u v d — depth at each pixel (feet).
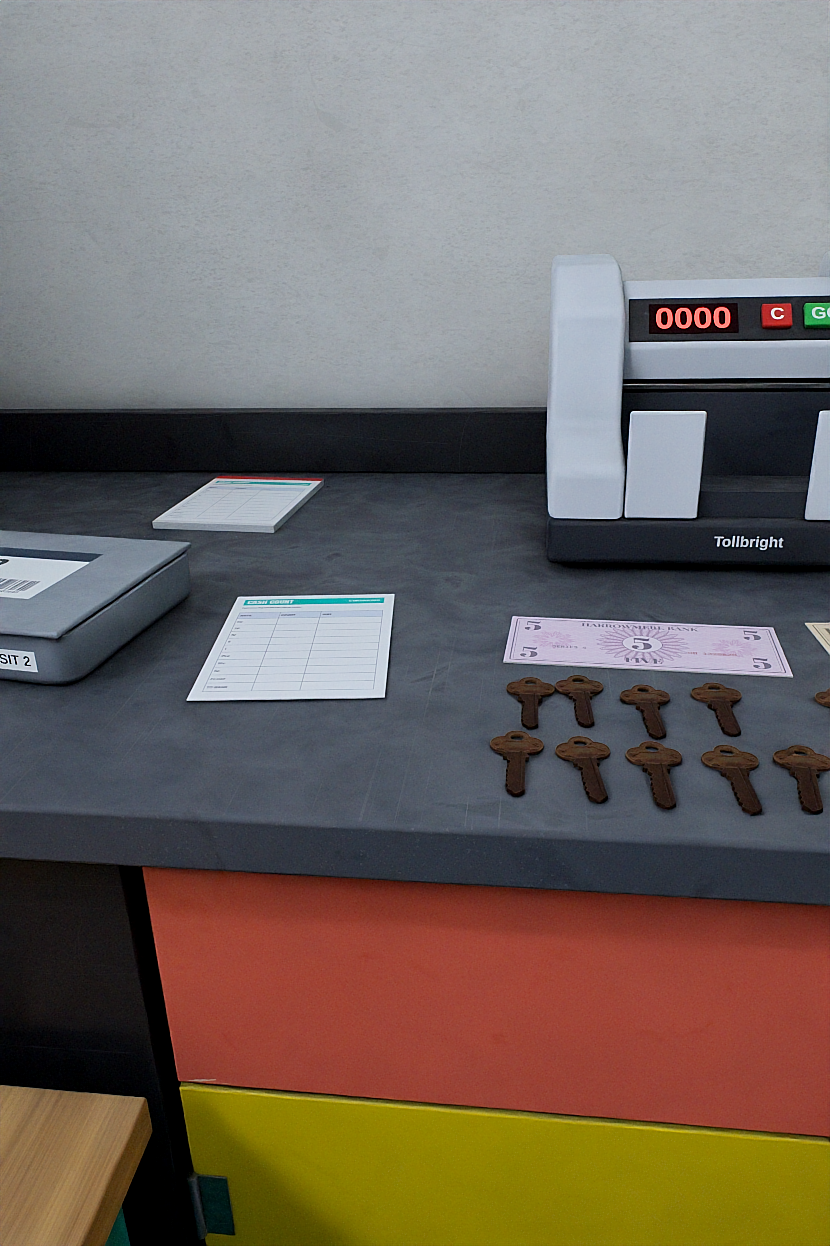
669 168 2.724
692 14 2.572
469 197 2.817
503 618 1.978
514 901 1.429
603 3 2.586
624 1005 1.484
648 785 1.395
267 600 2.087
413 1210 1.733
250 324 3.041
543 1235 1.718
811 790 1.359
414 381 3.050
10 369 3.196
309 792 1.402
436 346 2.998
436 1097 1.612
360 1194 1.733
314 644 1.868
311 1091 1.643
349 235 2.899
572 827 1.306
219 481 2.978
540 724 1.568
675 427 2.051
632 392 2.336
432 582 2.180
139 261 3.005
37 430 3.188
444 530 2.531
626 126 2.695
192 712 1.638
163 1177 1.779
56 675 1.719
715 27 2.577
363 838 1.334
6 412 3.183
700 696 1.627
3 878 1.532
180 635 1.941
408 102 2.737
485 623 1.956
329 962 1.521
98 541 2.126
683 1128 1.580
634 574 2.193
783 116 2.640
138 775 1.457
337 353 3.044
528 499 2.779
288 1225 1.793
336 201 2.865
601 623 1.931
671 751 1.466
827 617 1.939
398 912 1.464
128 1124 1.542
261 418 3.080
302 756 1.495
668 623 1.922
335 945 1.506
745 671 1.717
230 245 2.952
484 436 3.016
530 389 3.016
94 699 1.691
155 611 1.978
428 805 1.363
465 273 2.902
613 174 2.747
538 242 2.843
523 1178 1.665
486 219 2.835
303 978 1.542
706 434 2.353
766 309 2.224
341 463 3.107
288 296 2.992
